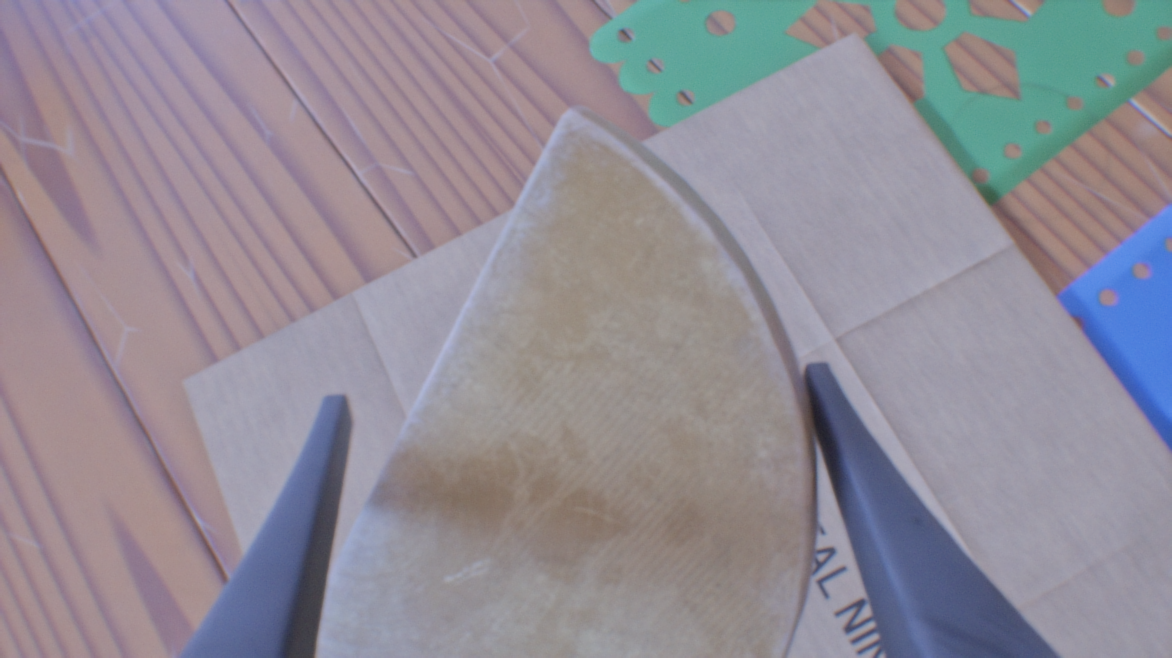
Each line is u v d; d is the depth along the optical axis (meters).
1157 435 0.326
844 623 0.321
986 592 0.122
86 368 0.398
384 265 0.395
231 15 0.449
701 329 0.145
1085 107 0.374
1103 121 0.372
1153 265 0.351
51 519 0.379
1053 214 0.363
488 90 0.415
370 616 0.156
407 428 0.153
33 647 0.362
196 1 0.455
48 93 0.449
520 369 0.149
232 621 0.124
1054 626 0.312
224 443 0.373
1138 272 0.351
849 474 0.142
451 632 0.154
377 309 0.383
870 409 0.343
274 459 0.368
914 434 0.338
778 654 0.146
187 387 0.383
